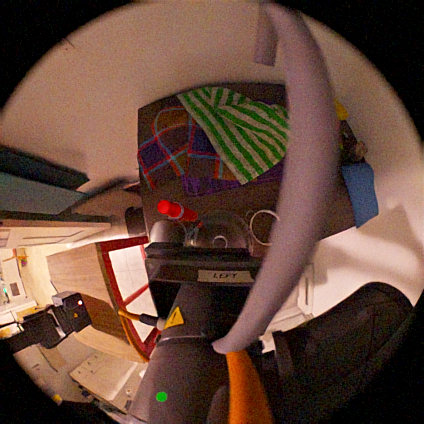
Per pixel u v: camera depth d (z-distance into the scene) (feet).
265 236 0.782
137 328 3.668
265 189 0.786
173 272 0.291
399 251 0.448
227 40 0.387
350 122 0.794
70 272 0.845
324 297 2.064
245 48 0.450
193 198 0.834
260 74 0.716
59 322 0.493
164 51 0.439
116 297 0.855
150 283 0.275
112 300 0.799
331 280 1.880
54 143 0.773
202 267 0.311
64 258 0.857
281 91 0.765
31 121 0.326
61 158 1.046
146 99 0.873
